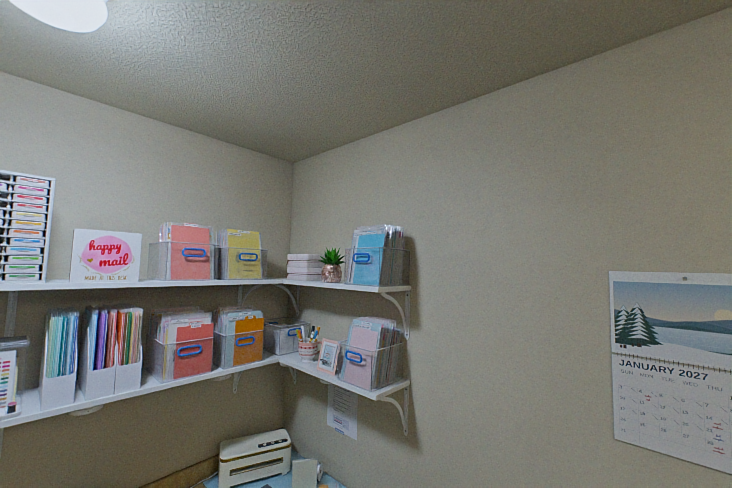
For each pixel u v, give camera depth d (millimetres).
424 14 802
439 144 1280
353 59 982
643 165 846
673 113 813
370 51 944
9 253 925
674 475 766
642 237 837
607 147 902
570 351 928
